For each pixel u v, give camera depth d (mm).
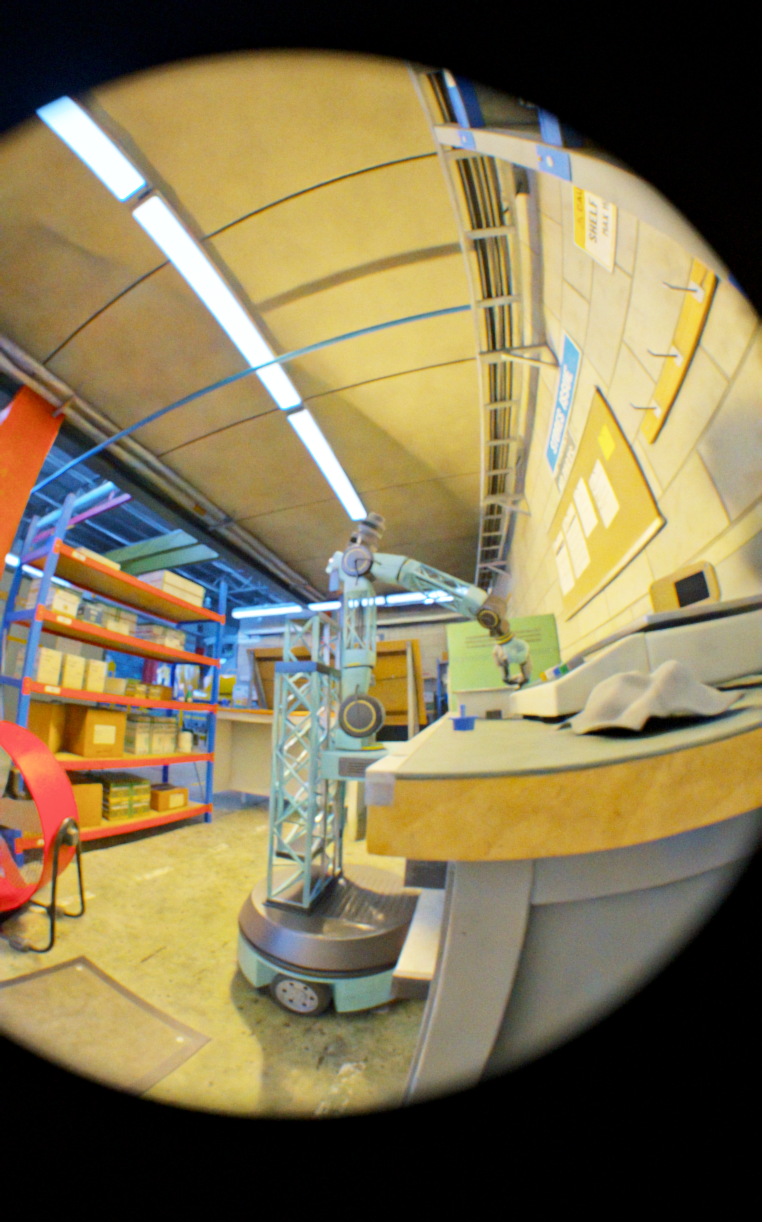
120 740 1781
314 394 2110
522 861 115
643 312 435
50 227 917
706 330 273
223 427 2420
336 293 1430
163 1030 396
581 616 1358
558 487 1440
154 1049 325
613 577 980
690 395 398
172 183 857
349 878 957
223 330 1658
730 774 62
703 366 324
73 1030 307
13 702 2807
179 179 843
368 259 1232
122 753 1772
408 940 205
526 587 2517
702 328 280
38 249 1006
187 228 1042
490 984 90
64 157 609
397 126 602
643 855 85
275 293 1444
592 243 468
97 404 2122
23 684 1289
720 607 194
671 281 295
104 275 1247
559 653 1713
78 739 1601
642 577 780
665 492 596
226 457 2745
